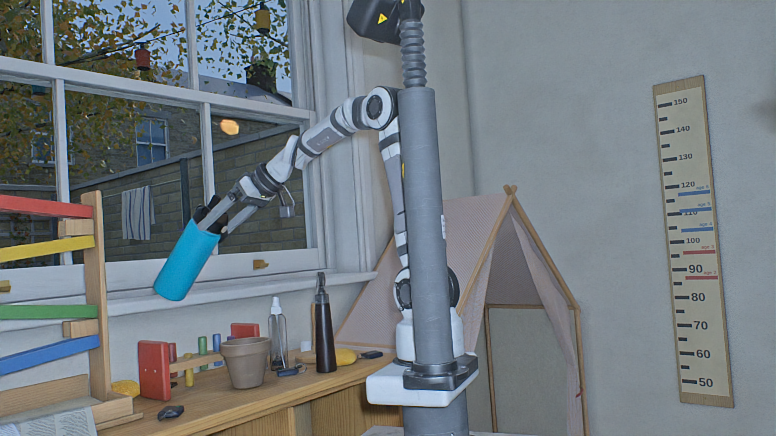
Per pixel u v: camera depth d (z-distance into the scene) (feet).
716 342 6.555
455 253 6.100
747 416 6.404
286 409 4.074
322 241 6.743
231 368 4.111
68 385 3.714
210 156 5.697
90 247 3.706
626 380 7.244
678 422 6.862
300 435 5.587
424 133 2.526
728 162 6.488
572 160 7.655
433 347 2.487
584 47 7.529
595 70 7.440
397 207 2.950
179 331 4.832
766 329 6.278
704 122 6.602
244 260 5.891
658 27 6.943
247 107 6.070
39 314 3.449
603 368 7.428
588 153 7.515
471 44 8.634
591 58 7.472
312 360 4.851
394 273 6.384
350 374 4.441
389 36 2.759
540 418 7.898
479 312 5.764
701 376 6.659
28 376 3.959
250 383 4.115
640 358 7.131
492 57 8.408
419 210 2.514
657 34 6.951
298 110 6.616
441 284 2.512
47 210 3.527
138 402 3.942
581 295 7.602
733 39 6.440
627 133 7.194
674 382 6.884
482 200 6.534
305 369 4.534
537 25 7.948
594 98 7.454
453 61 8.443
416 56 2.572
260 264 5.920
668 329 6.919
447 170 8.098
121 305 4.288
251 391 4.033
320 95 6.813
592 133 7.477
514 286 7.731
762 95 6.271
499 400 8.296
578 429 7.281
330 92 6.824
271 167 3.755
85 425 3.154
